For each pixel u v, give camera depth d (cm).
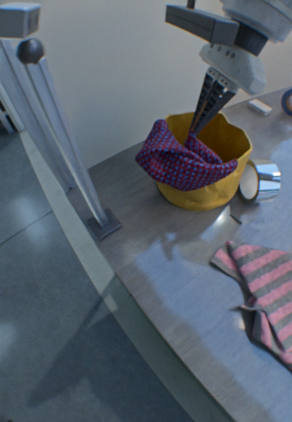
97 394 92.5
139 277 39.5
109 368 100.0
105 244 42.8
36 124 31.8
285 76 73.7
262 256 38.0
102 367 100.1
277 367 30.2
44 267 128.4
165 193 46.1
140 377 97.7
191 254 41.5
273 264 37.2
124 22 27.3
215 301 37.0
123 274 39.8
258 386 28.8
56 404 88.0
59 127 20.9
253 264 37.2
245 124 63.1
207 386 29.6
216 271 39.7
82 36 25.9
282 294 33.8
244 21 15.3
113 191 49.3
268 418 25.6
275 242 42.3
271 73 66.1
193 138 32.8
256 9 13.3
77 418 84.8
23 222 145.3
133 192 49.1
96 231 43.0
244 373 30.3
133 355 103.7
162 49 36.5
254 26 15.3
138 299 37.5
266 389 28.4
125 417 86.3
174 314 36.1
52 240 137.8
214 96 26.0
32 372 96.2
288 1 11.4
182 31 34.6
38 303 116.9
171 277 39.4
